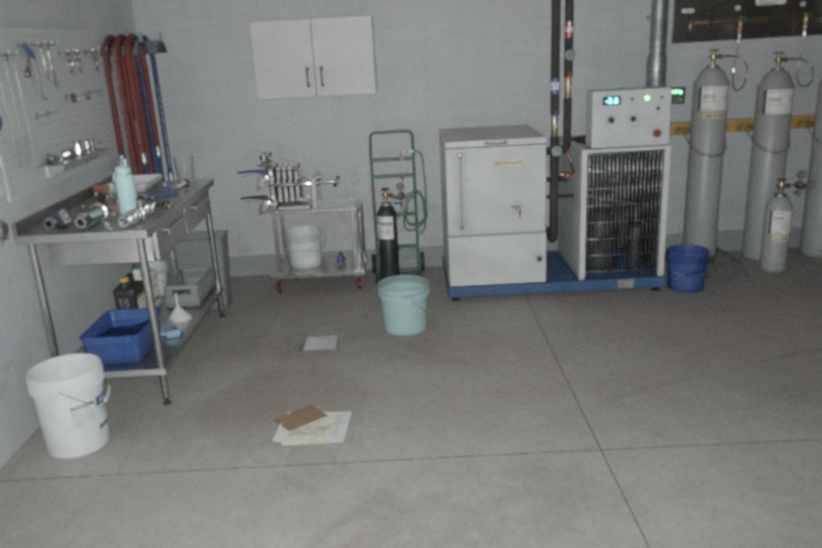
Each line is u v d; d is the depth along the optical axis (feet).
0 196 10.598
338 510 9.178
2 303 10.774
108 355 12.055
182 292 15.453
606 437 10.487
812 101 17.516
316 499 9.421
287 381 12.726
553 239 15.803
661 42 16.657
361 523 8.910
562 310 15.262
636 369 12.495
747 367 12.367
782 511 8.750
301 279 18.127
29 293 11.541
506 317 15.046
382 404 11.755
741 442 10.200
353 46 16.067
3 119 10.882
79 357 11.179
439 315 15.341
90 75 13.996
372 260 18.006
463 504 9.166
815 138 17.075
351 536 8.689
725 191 18.143
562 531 8.586
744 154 17.874
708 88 16.414
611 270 16.540
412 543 8.514
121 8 16.027
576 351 13.304
